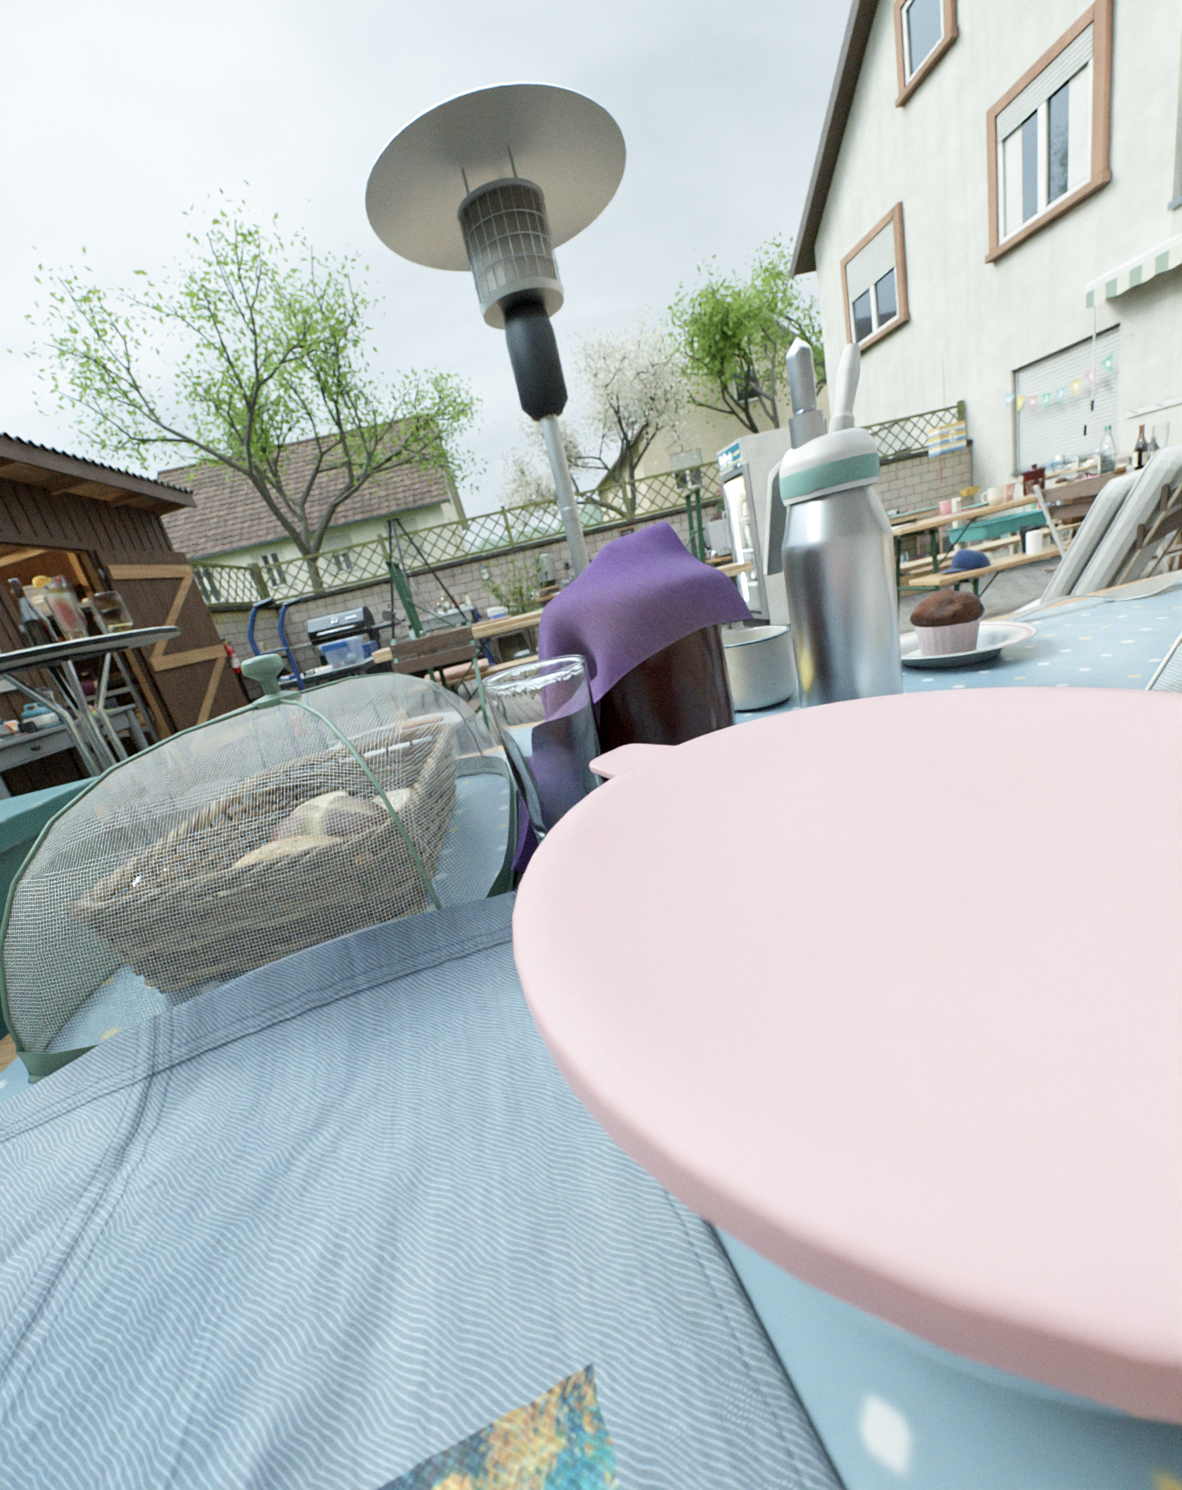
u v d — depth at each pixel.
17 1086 0.275
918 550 8.494
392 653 2.866
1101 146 5.753
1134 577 1.733
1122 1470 0.101
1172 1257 0.055
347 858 0.296
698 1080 0.086
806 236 10.331
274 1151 0.202
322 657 7.092
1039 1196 0.063
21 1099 0.252
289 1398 0.135
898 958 0.101
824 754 0.196
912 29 7.496
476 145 1.658
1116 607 0.641
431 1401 0.128
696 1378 0.122
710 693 0.384
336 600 7.676
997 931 0.102
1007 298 7.185
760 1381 0.119
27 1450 0.137
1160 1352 0.051
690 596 0.349
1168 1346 0.051
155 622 4.886
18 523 3.871
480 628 3.179
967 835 0.131
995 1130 0.071
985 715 0.196
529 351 1.816
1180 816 0.121
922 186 7.966
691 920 0.125
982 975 0.094
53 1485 0.129
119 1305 0.164
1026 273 6.876
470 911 0.283
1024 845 0.123
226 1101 0.229
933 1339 0.061
